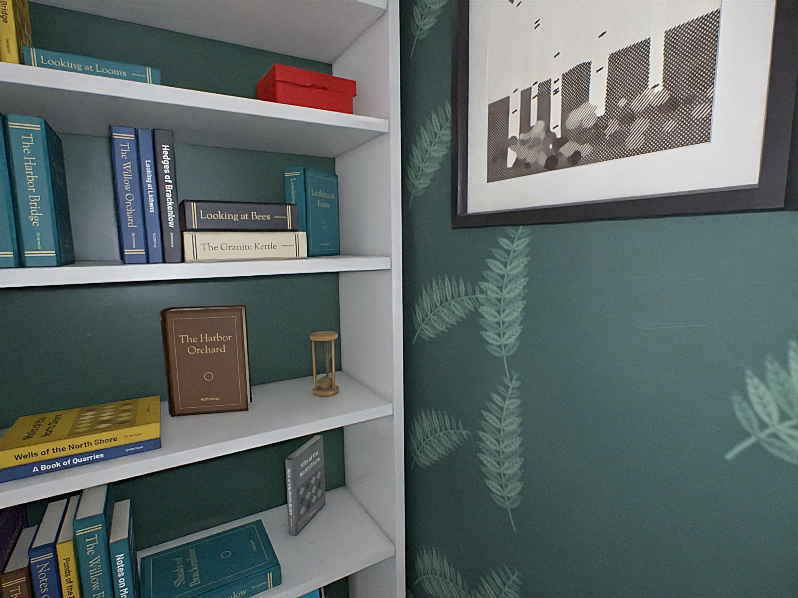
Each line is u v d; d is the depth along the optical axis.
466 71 0.614
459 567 0.747
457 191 0.636
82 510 0.634
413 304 0.810
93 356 0.776
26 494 0.546
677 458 0.413
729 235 0.362
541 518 0.572
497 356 0.621
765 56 0.326
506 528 0.634
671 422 0.415
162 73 0.781
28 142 0.526
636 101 0.415
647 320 0.428
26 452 0.565
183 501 0.882
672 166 0.390
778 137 0.312
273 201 0.907
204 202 0.630
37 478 0.565
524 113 0.536
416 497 0.859
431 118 0.714
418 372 0.814
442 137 0.693
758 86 0.332
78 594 0.611
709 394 0.385
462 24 0.604
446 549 0.779
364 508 0.976
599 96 0.448
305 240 0.718
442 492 0.775
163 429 0.712
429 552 0.832
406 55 0.764
